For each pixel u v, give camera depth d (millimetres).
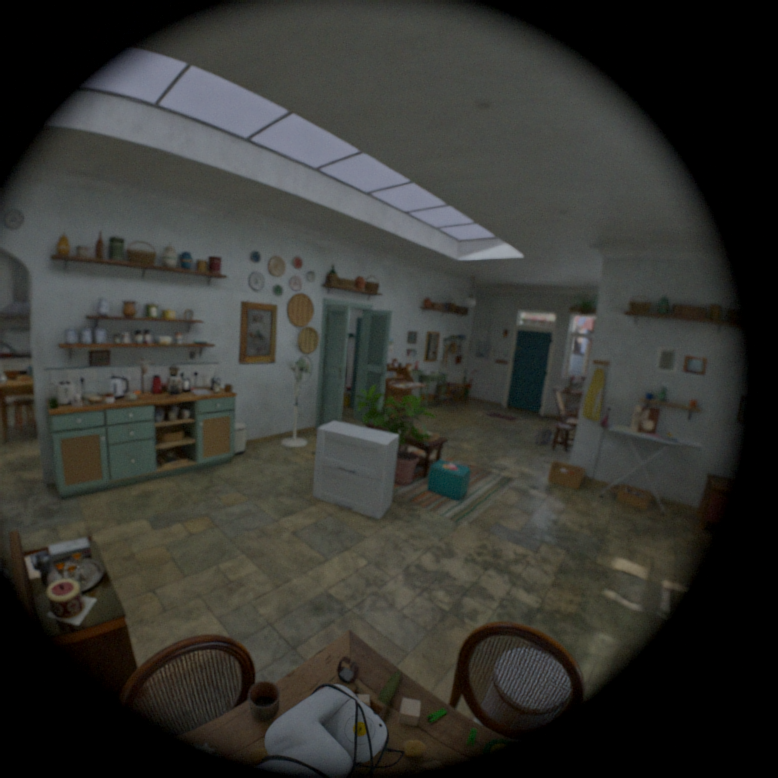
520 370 8704
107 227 3260
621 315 4072
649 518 3459
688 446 3366
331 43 1395
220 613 2024
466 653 1079
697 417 3530
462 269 7018
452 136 2144
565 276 6450
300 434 5582
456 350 8801
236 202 3864
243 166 3054
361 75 1623
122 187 3234
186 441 3845
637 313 3781
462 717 834
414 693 918
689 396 3588
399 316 7066
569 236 3943
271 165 3254
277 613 2083
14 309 5364
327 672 976
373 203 4360
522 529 3250
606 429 4271
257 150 3118
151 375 3848
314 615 2096
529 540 3064
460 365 9449
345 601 2239
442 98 1752
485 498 3862
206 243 4050
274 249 4737
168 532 2772
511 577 2551
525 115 1787
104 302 3268
